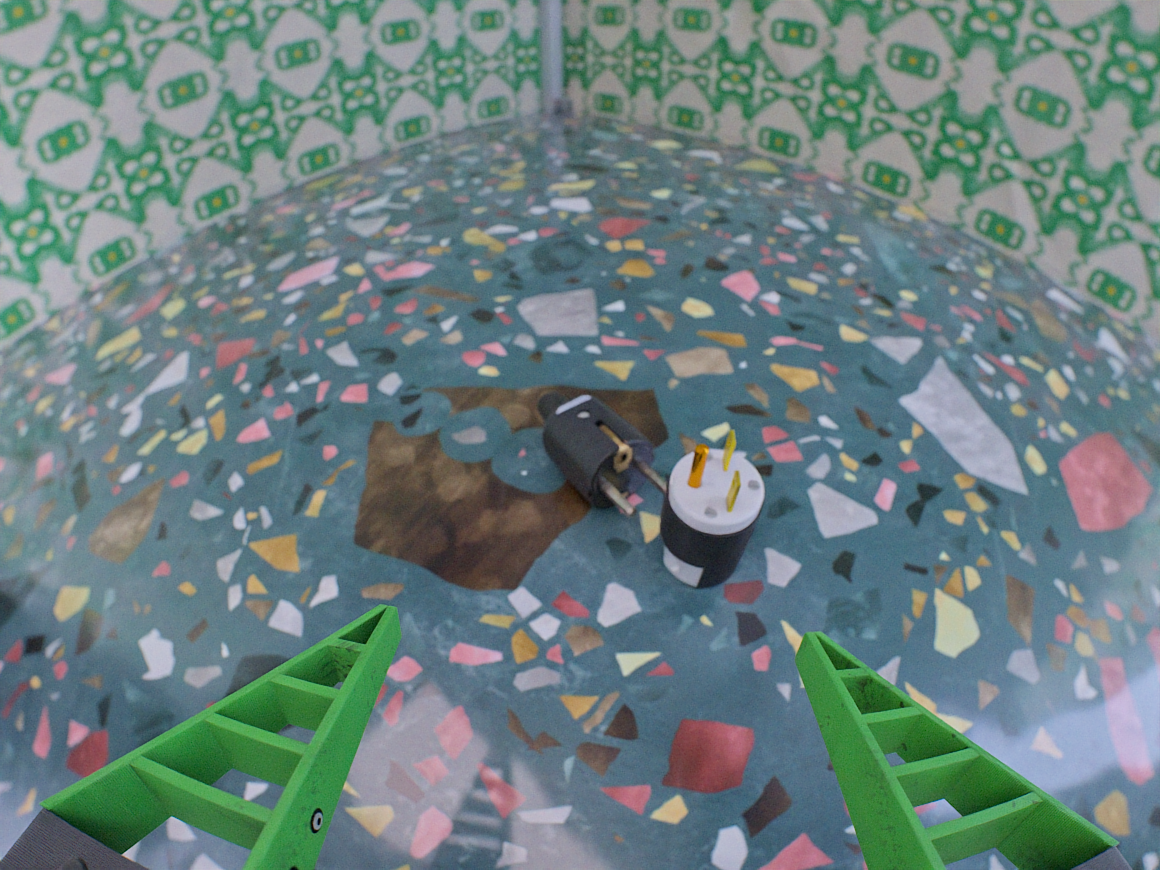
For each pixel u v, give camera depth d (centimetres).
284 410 27.3
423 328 32.8
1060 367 31.7
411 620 18.7
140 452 24.5
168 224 49.2
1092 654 15.5
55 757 11.3
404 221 46.6
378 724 15.5
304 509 22.3
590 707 16.5
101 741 12.5
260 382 29.2
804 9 48.6
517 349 31.0
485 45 70.2
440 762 14.8
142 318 36.7
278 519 21.8
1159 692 13.1
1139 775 10.9
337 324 33.6
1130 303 38.3
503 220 45.4
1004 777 6.0
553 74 80.6
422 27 60.6
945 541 20.9
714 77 63.9
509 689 16.9
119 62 33.2
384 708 16.0
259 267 41.7
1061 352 33.3
